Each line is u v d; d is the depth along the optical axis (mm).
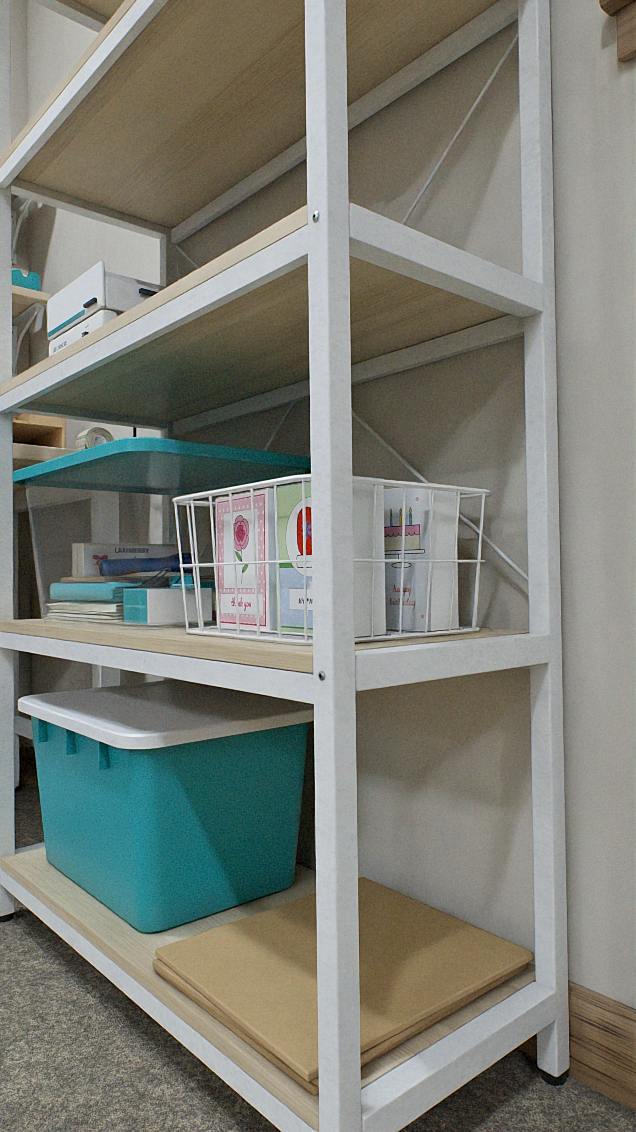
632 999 750
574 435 800
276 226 640
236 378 1081
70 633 961
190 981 757
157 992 790
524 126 801
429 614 755
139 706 1076
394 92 960
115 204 1285
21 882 1089
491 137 881
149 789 884
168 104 1016
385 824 1007
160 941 884
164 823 897
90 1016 908
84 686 1724
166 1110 746
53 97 1007
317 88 598
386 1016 686
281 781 1006
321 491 593
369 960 786
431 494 742
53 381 1005
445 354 896
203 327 859
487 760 883
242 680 676
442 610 766
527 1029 736
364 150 1040
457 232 918
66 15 1279
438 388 940
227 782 951
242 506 825
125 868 918
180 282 759
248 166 1172
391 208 1001
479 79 894
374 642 698
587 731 788
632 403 751
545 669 780
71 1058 829
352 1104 585
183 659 753
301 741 1025
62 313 1165
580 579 794
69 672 1788
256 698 1133
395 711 994
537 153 789
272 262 645
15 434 1722
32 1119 736
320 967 592
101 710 1047
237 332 878
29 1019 904
